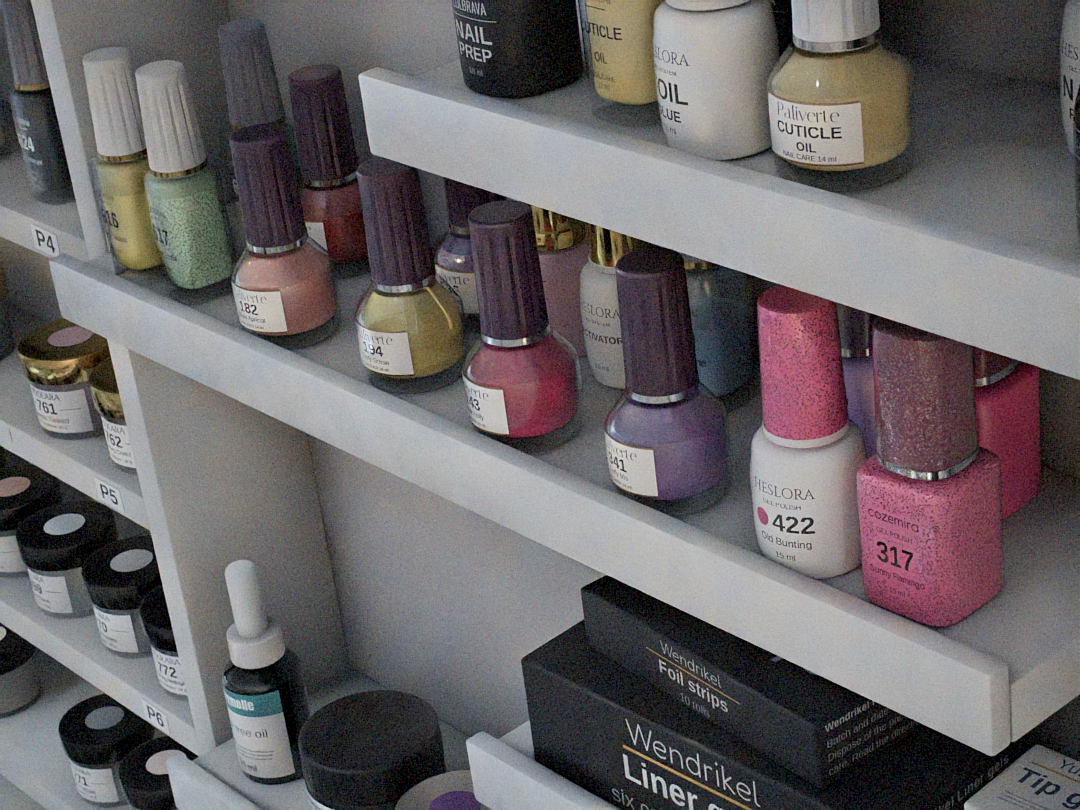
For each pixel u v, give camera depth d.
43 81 0.930
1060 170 0.560
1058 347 0.502
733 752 0.687
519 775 0.751
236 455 0.969
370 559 0.993
